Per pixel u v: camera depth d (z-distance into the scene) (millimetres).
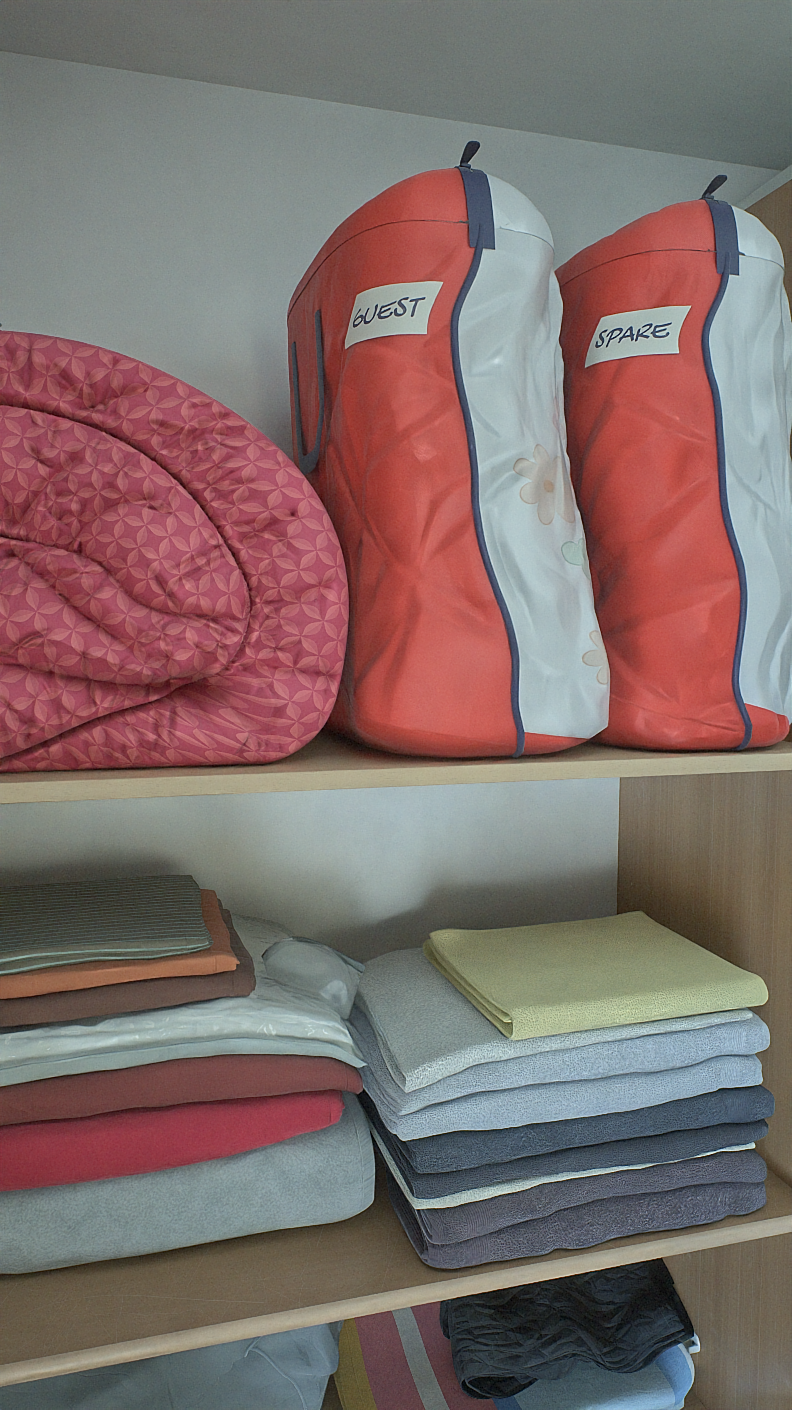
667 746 1064
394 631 968
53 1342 926
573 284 1094
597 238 1501
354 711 1007
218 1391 1263
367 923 1480
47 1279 1014
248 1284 1008
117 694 905
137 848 1378
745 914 1265
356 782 941
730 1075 1106
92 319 1311
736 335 1014
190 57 1270
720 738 1056
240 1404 1268
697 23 1192
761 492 1038
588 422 1047
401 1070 1029
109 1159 1000
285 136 1363
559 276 1123
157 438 902
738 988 1110
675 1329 1361
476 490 945
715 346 999
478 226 944
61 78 1279
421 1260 1047
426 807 1492
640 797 1515
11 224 1276
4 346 863
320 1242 1076
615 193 1504
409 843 1489
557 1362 1306
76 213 1296
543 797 1545
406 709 955
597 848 1578
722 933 1314
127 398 895
